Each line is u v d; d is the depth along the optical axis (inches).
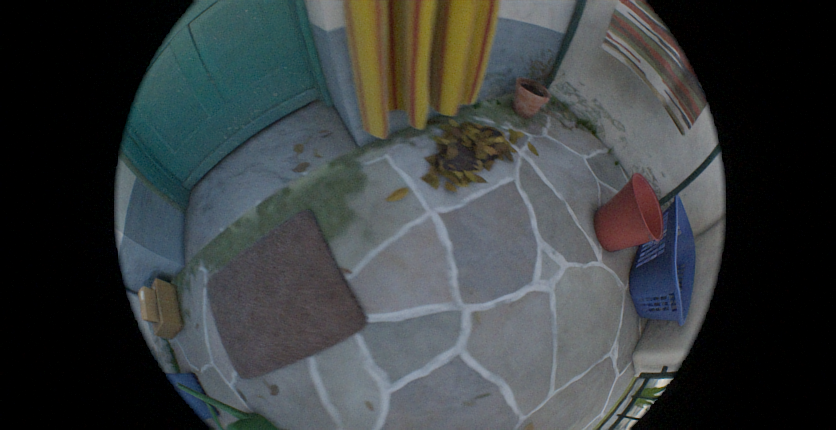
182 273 15.27
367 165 24.84
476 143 25.35
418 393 13.68
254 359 12.62
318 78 24.65
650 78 9.03
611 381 10.52
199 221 19.94
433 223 21.67
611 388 9.72
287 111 28.63
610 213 18.36
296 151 25.82
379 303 17.82
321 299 17.09
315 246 19.49
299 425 9.49
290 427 8.87
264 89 22.73
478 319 17.23
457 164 24.20
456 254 20.23
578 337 15.41
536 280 18.95
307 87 28.11
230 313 14.59
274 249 18.94
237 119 22.86
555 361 14.42
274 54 19.20
